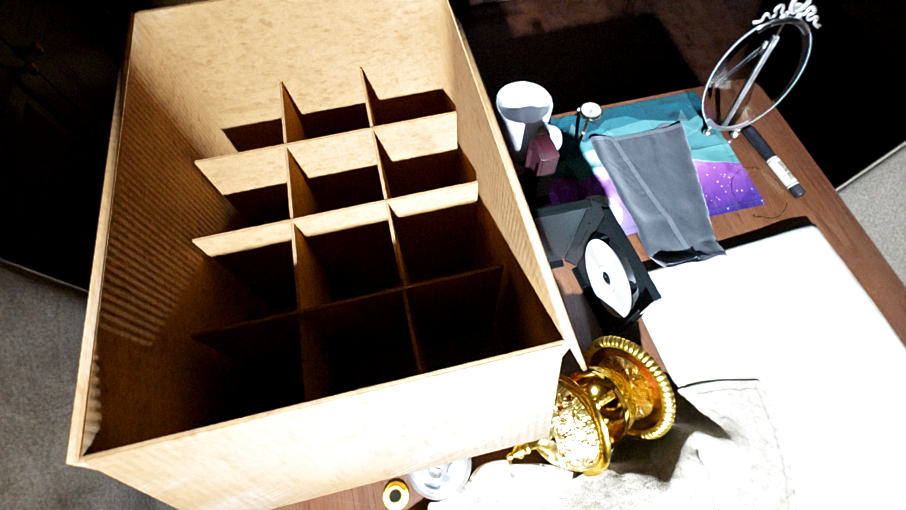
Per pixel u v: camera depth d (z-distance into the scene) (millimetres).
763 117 757
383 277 611
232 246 459
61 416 487
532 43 1936
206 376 416
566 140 741
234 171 503
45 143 1168
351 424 297
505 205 375
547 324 321
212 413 412
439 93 609
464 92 449
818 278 609
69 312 535
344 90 569
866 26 1953
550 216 519
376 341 532
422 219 500
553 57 1897
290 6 458
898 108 1747
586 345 592
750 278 611
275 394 567
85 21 1444
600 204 502
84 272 1209
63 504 466
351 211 454
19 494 425
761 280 609
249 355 472
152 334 351
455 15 416
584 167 716
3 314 458
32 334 482
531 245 317
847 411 535
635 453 504
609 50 1911
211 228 495
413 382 275
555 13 2019
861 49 1891
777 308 592
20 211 1048
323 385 425
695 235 658
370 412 290
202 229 473
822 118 1732
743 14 1998
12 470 424
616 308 545
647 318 589
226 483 319
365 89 524
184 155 468
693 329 581
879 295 617
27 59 1168
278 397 565
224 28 463
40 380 475
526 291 366
